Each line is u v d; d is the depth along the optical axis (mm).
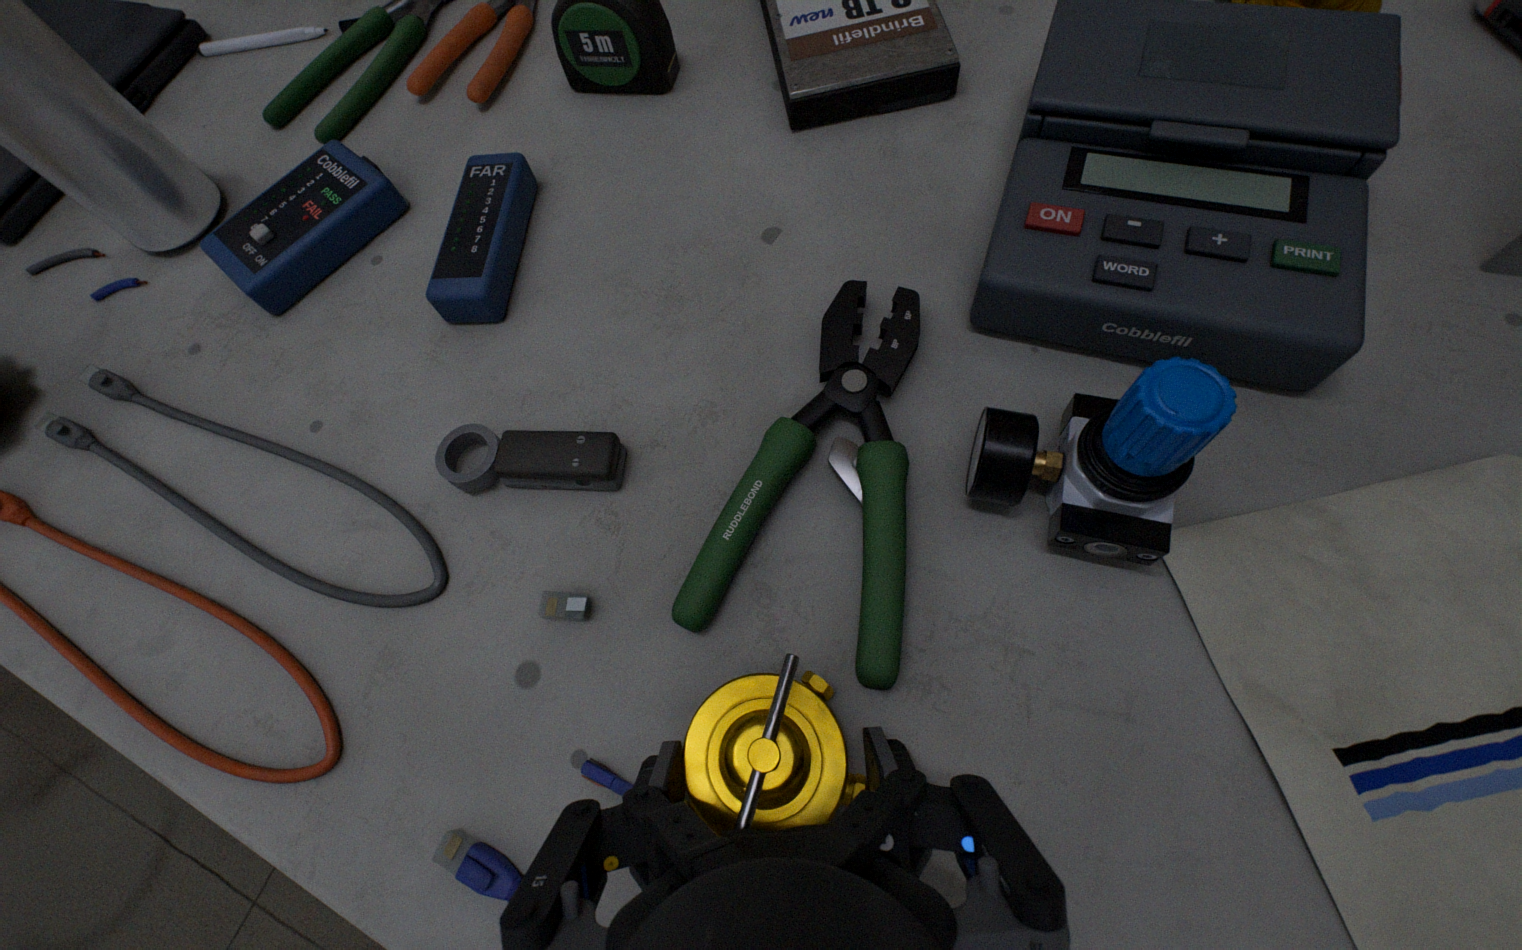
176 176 430
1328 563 269
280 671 322
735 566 299
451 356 386
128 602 350
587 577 318
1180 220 302
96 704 329
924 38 398
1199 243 292
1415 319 311
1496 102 352
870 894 133
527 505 339
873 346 347
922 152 396
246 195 472
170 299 440
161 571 355
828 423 333
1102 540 263
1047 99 322
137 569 351
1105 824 249
